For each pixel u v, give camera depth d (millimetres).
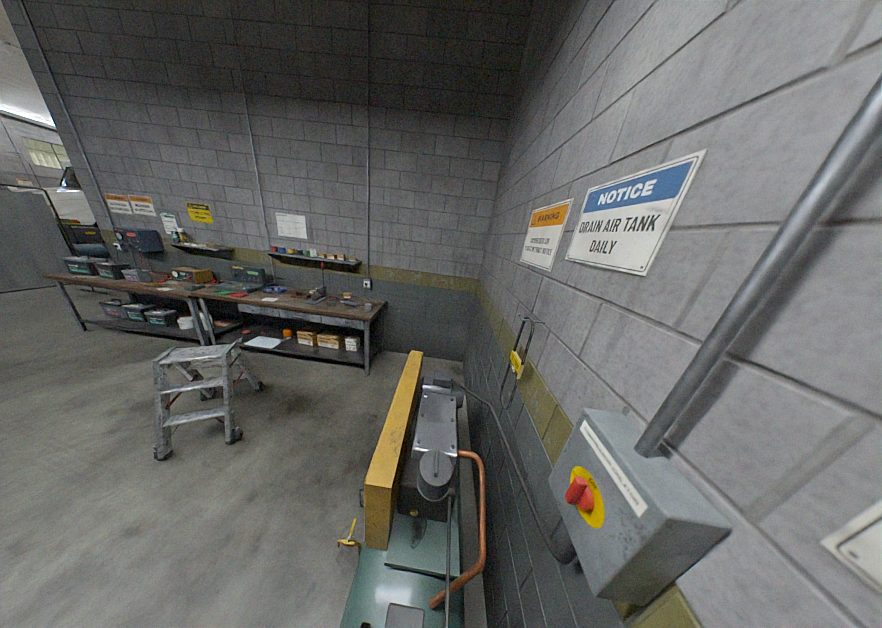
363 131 2327
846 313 233
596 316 609
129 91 2384
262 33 2111
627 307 507
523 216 1352
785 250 247
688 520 293
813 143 271
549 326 853
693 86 426
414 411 1410
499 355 1458
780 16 316
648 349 445
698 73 420
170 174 2661
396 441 853
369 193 2541
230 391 1728
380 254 2790
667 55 493
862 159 213
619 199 572
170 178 2679
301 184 2571
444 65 2079
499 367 1421
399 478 955
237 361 1899
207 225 2852
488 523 1228
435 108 2203
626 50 630
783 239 248
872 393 214
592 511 415
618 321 528
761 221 307
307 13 2032
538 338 931
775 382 275
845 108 251
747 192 326
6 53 5101
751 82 339
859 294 227
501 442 1203
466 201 2483
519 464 947
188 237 2936
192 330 2889
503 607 915
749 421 293
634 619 404
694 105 419
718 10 400
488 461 1382
